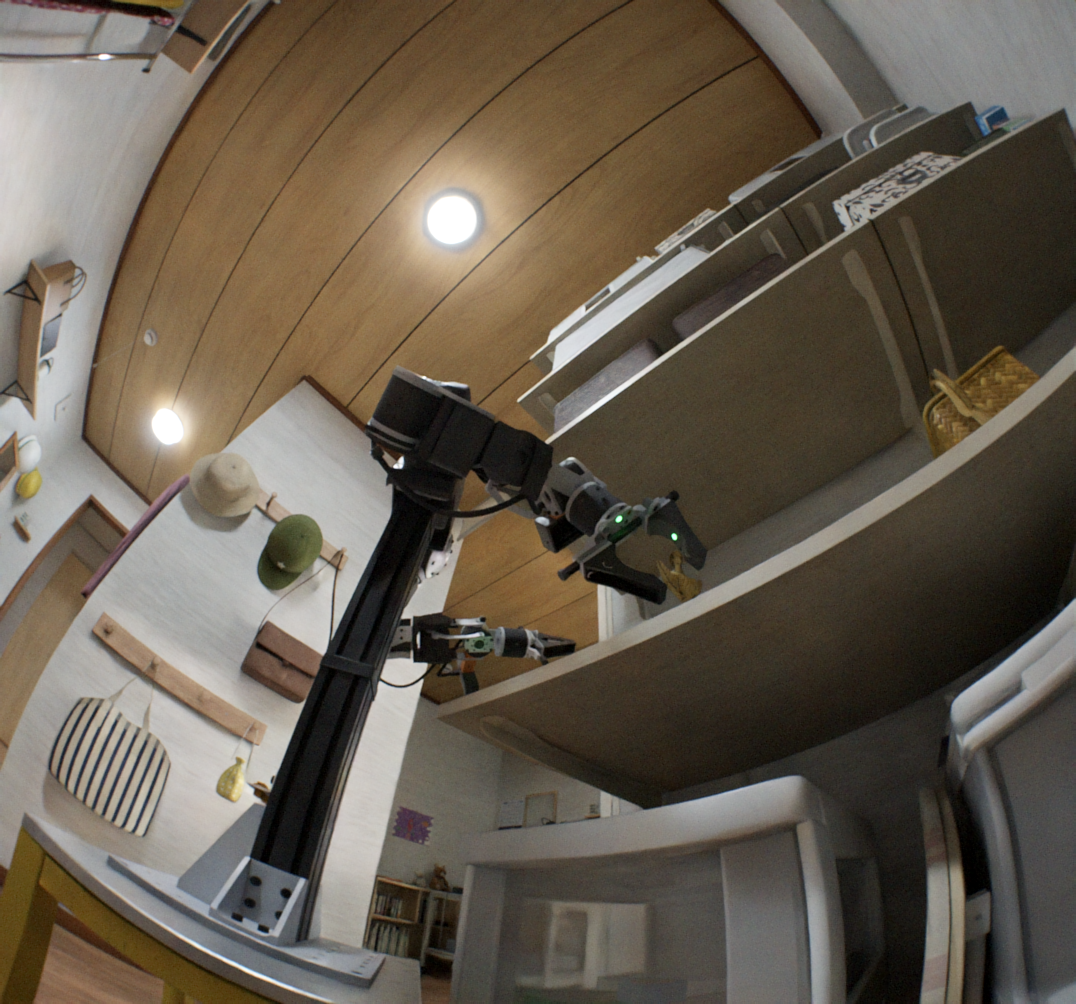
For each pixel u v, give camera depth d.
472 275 1.669
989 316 0.519
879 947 0.212
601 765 0.524
